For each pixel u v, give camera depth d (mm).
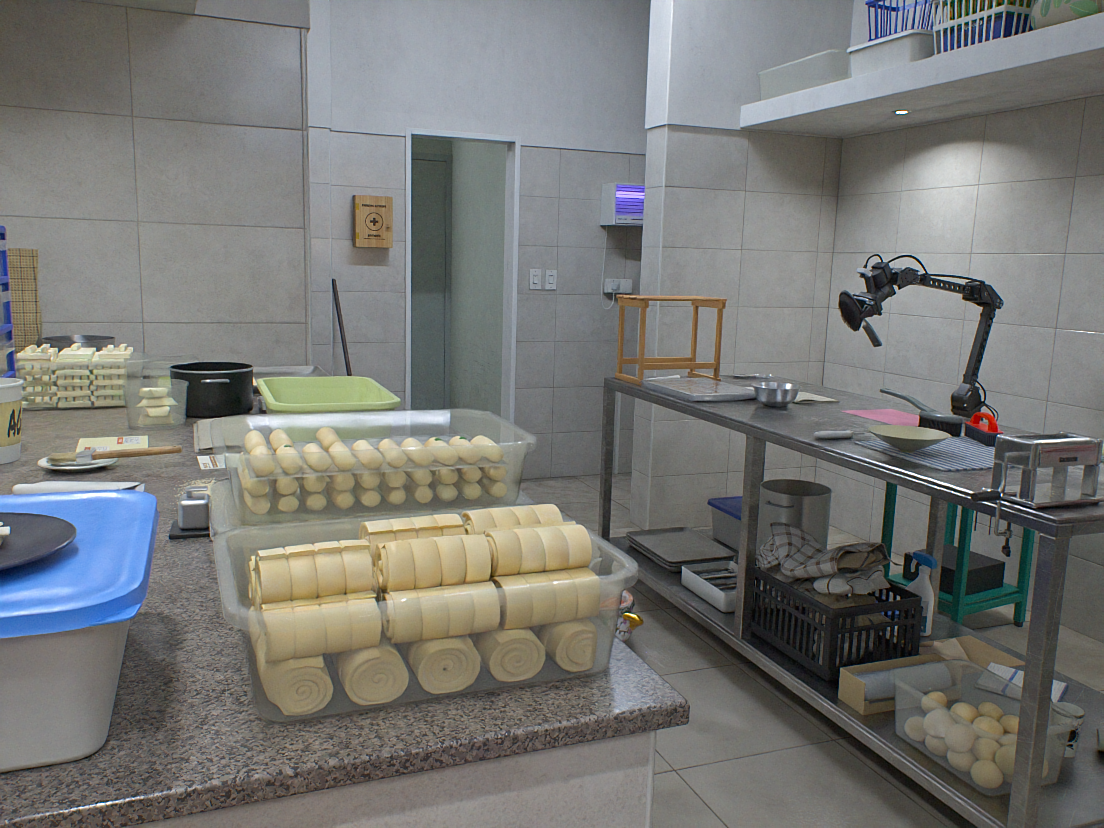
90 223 2570
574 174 5476
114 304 2624
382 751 704
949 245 4067
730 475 4788
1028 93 3446
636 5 5434
